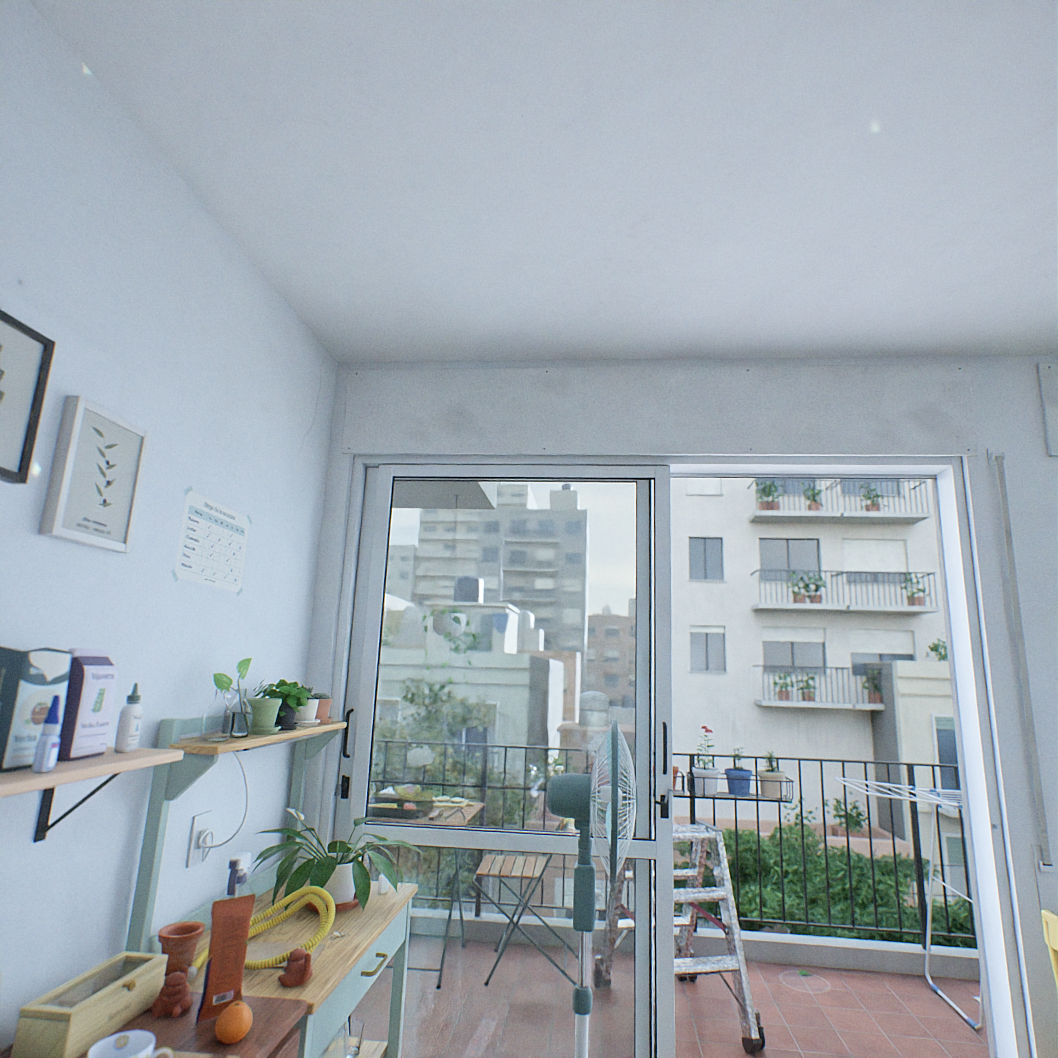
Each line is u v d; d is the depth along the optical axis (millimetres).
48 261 1208
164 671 1537
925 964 3474
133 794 1441
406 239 1777
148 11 1181
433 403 2429
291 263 1901
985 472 2214
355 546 2402
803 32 1174
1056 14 1136
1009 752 2028
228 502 1791
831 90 1286
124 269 1396
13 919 1158
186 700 1619
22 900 1175
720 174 1508
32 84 1177
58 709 1046
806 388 2315
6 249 1126
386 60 1254
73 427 1230
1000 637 2100
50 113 1214
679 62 1237
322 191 1606
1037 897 1941
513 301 2061
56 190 1226
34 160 1180
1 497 1119
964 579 2174
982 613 2125
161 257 1510
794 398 2311
